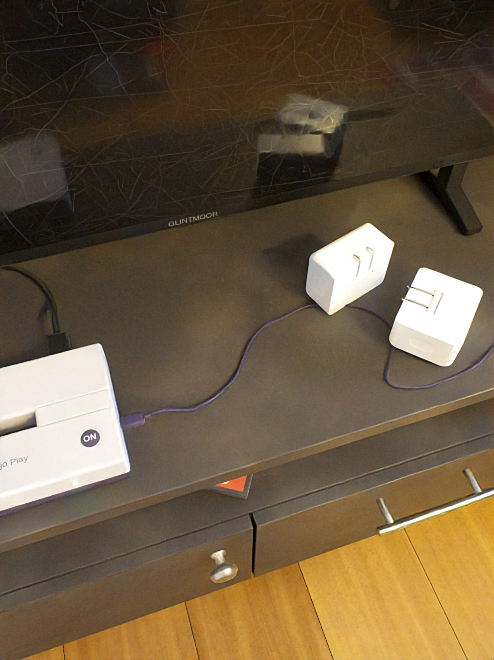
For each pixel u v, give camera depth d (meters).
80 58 0.435
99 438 0.481
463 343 0.590
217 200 0.589
